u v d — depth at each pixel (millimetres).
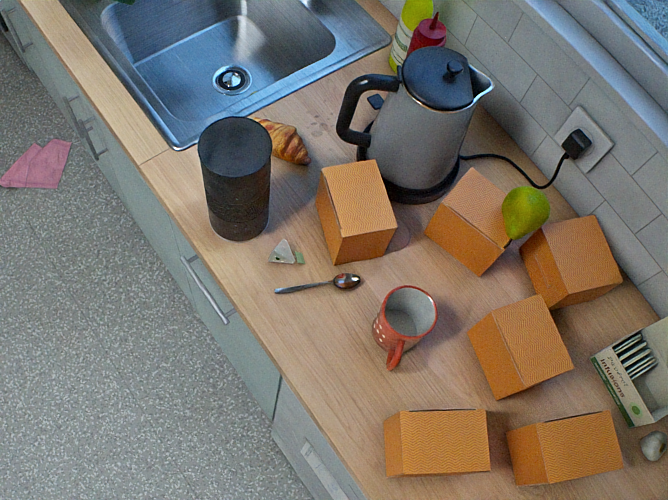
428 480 837
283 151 939
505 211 788
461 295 907
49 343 1837
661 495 827
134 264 1901
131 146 975
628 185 809
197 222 938
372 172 842
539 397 867
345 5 1053
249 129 779
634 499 827
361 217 824
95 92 1005
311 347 887
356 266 919
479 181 839
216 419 1777
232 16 1252
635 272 895
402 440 747
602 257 830
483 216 825
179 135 977
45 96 2074
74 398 1793
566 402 864
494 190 836
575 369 877
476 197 832
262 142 787
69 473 1737
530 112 902
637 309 902
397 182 911
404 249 926
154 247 1741
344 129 874
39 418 1778
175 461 1746
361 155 946
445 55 759
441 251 925
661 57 691
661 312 888
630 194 815
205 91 1202
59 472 1738
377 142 882
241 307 902
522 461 805
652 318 898
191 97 1198
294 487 1727
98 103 998
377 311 900
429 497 832
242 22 1251
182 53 1229
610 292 909
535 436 757
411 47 863
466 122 788
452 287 910
